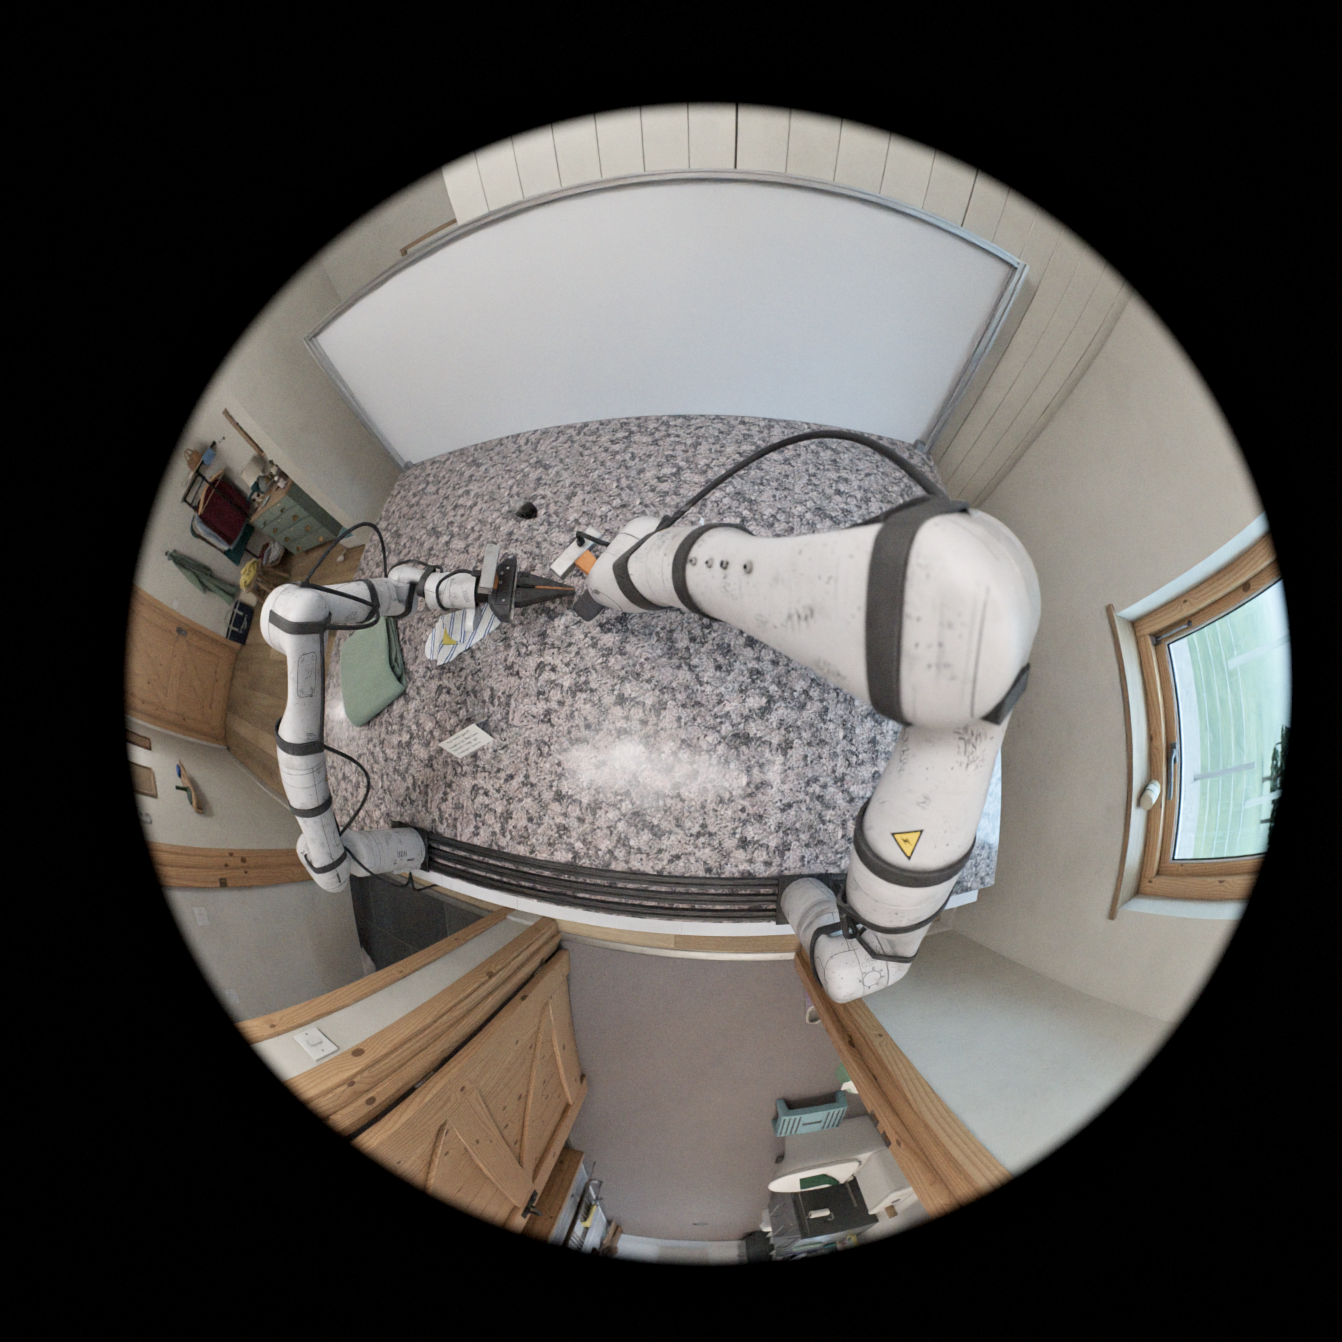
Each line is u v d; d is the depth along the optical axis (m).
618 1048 1.107
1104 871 0.495
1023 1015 0.418
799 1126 0.824
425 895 1.264
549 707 0.734
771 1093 1.019
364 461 1.079
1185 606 0.339
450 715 0.729
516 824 0.677
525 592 0.648
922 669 0.124
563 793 0.694
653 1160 0.808
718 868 0.662
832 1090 1.003
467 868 0.649
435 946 0.755
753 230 0.334
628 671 0.751
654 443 0.903
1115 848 0.481
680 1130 0.926
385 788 0.683
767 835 0.676
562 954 1.183
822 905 0.474
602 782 0.700
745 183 0.197
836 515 0.843
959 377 0.614
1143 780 0.464
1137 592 0.475
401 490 0.914
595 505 0.851
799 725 0.725
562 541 0.826
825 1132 0.822
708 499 0.850
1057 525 0.773
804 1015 1.159
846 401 0.826
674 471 0.875
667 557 0.273
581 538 0.515
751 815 0.686
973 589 0.100
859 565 0.132
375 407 0.622
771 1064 1.082
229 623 1.370
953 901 0.629
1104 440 0.439
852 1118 0.900
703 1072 1.073
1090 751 0.667
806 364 0.721
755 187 0.207
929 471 0.899
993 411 0.735
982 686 0.109
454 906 1.262
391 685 0.696
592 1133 0.881
